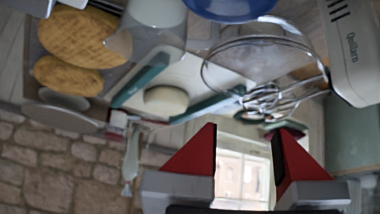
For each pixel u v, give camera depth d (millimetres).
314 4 410
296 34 493
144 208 112
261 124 2337
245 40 535
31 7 228
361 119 2232
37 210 1202
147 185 104
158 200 104
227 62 621
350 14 287
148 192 103
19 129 1264
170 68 667
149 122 1094
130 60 653
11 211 1118
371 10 304
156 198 103
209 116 2320
